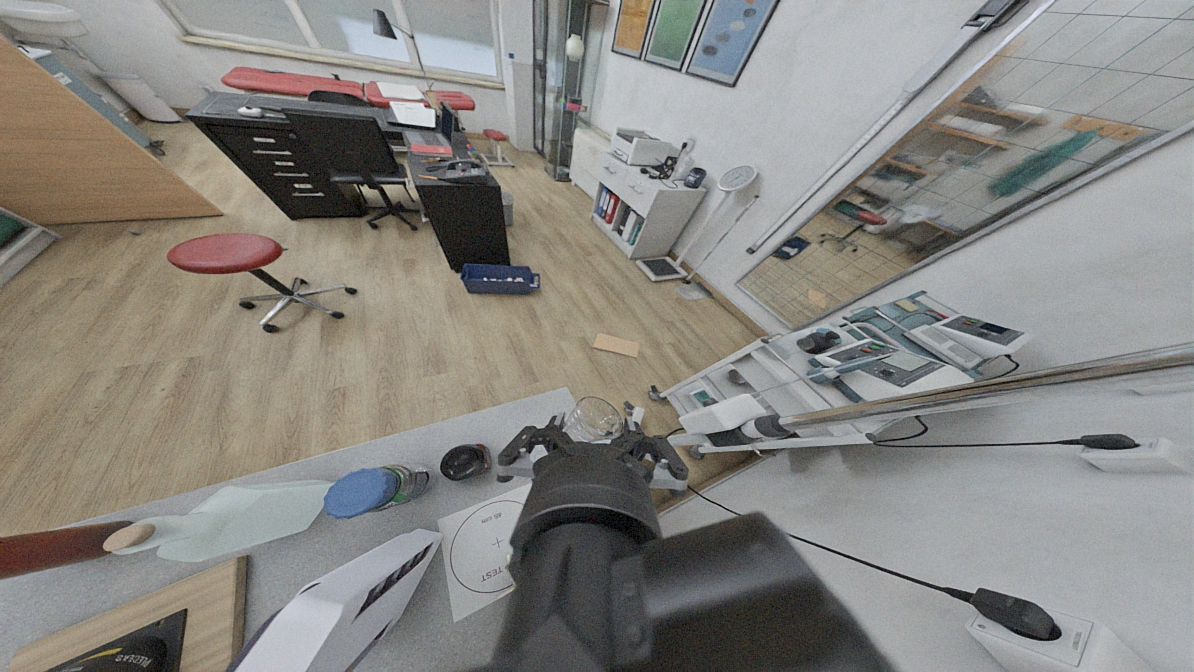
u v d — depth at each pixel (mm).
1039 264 924
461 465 346
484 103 3545
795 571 67
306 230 1929
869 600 395
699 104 1788
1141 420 564
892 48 1042
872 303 1347
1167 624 261
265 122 1485
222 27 2515
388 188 2521
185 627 259
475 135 3828
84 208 1579
